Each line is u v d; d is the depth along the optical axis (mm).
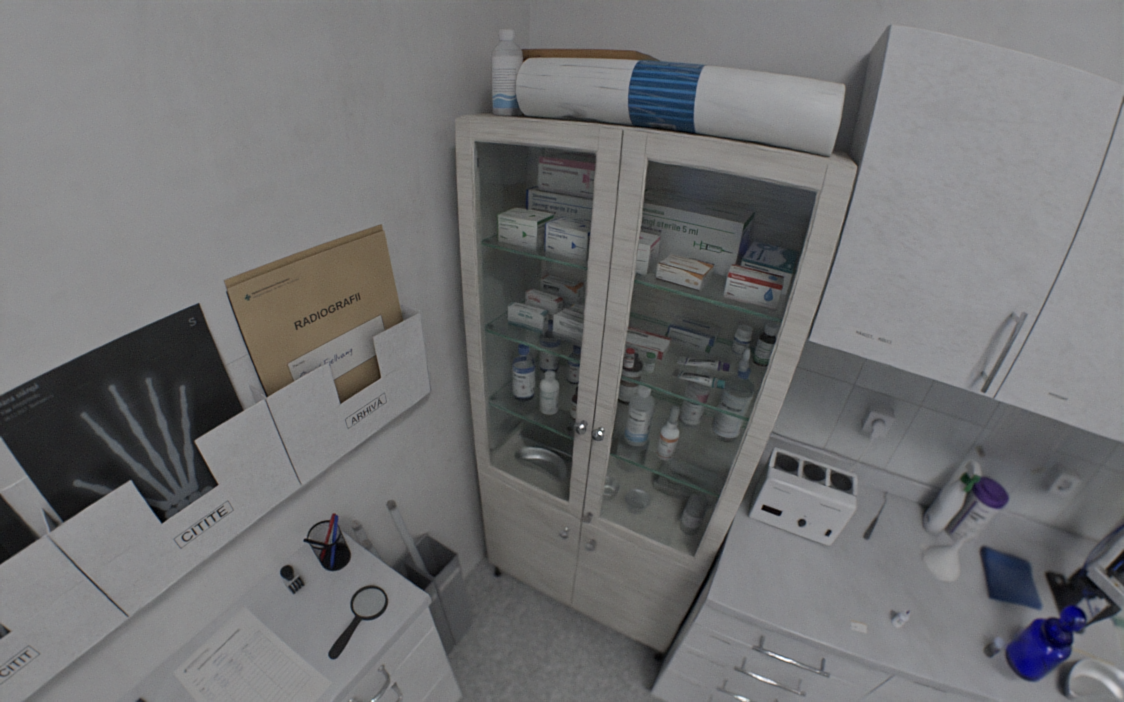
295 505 938
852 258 743
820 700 945
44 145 377
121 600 531
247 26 557
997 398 687
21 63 318
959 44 506
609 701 1413
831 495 988
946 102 555
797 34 859
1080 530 900
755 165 679
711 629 1018
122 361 545
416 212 1036
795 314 751
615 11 1030
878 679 815
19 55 313
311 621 819
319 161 769
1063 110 459
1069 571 870
